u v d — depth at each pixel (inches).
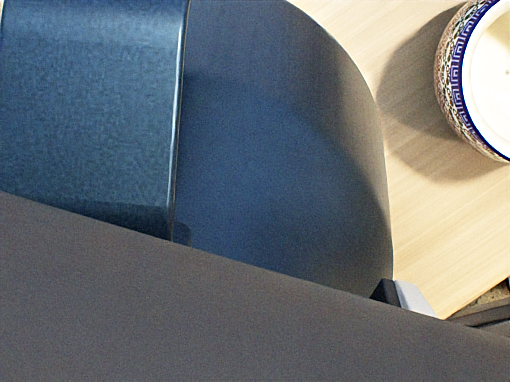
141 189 3.43
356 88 6.82
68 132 3.41
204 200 5.04
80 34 3.35
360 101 6.76
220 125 5.43
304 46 6.48
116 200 3.44
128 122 3.40
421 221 20.31
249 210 5.14
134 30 3.35
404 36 19.75
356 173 5.94
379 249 6.05
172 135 3.40
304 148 5.65
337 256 5.48
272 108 5.66
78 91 3.38
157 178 3.43
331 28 19.81
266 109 5.63
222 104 5.53
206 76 5.63
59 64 3.37
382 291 4.69
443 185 20.17
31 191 3.45
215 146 5.33
